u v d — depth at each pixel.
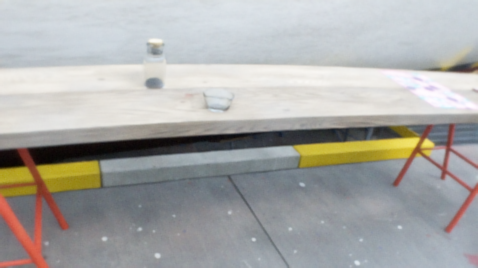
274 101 1.237
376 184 2.209
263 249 1.642
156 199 1.841
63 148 2.175
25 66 1.508
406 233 1.852
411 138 2.611
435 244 1.804
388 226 1.883
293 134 6.441
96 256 1.486
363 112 1.263
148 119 1.019
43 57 1.508
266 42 1.891
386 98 1.425
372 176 2.281
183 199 1.867
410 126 3.056
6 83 1.126
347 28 2.042
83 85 1.171
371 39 2.201
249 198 1.940
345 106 1.287
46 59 1.520
